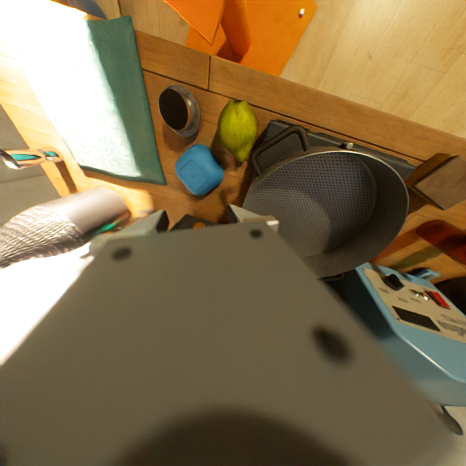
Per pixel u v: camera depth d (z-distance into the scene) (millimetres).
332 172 236
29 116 320
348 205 265
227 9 457
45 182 890
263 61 736
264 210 303
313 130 246
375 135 235
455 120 750
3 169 788
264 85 223
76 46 231
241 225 76
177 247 58
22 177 861
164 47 217
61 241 300
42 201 767
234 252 56
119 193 411
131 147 316
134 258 52
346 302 339
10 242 257
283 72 755
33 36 232
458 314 307
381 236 240
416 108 748
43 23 221
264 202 292
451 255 343
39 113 312
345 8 610
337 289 377
